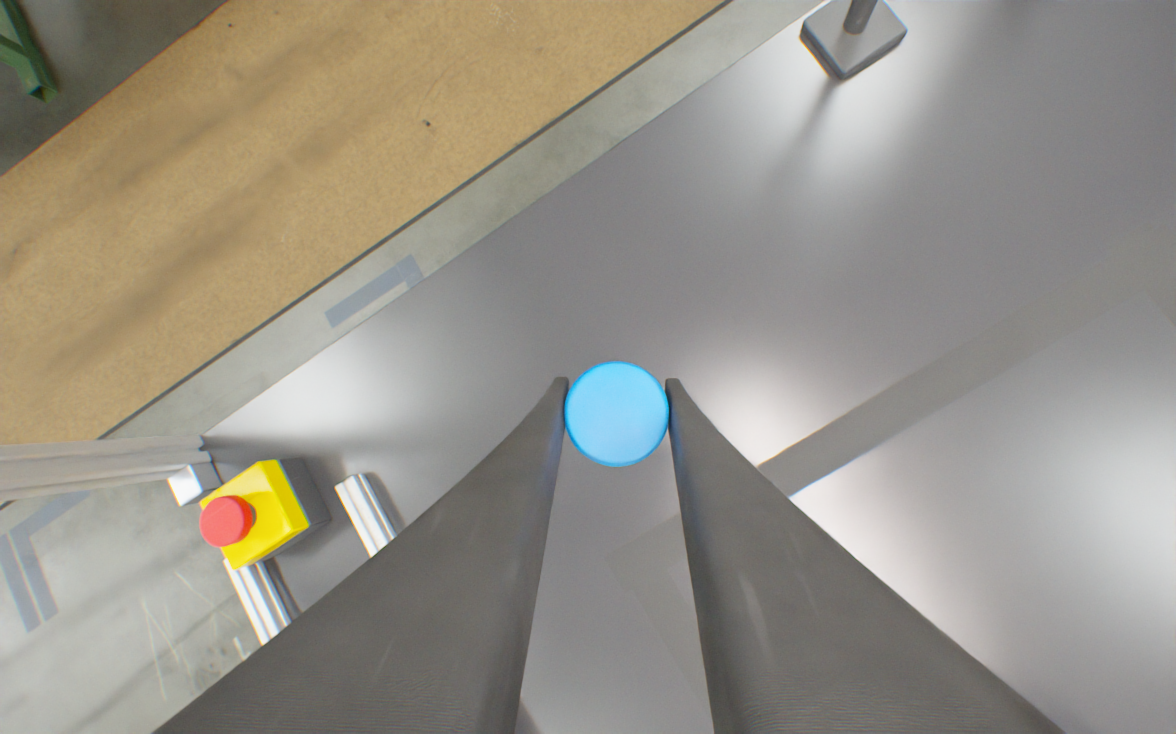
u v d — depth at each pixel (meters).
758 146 0.493
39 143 1.642
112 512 1.489
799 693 0.064
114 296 1.543
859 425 0.459
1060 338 0.439
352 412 0.539
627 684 0.473
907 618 0.074
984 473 0.440
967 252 0.456
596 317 0.505
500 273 0.525
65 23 1.665
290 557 0.537
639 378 0.140
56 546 1.510
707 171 0.499
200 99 1.550
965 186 0.461
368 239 1.422
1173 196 0.434
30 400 1.561
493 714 0.065
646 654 0.472
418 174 1.414
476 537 0.091
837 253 0.474
